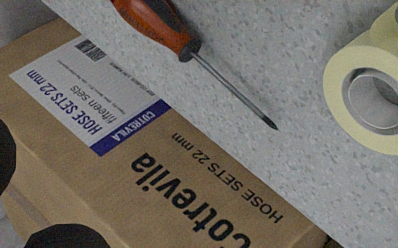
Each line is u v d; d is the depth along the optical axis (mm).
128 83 629
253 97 340
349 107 260
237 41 323
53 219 653
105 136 575
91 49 669
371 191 307
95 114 596
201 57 338
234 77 343
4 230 959
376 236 324
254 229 503
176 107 416
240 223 507
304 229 504
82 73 640
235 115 365
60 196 568
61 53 664
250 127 359
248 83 336
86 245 126
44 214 674
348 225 338
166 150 563
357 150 297
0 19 791
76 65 649
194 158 557
